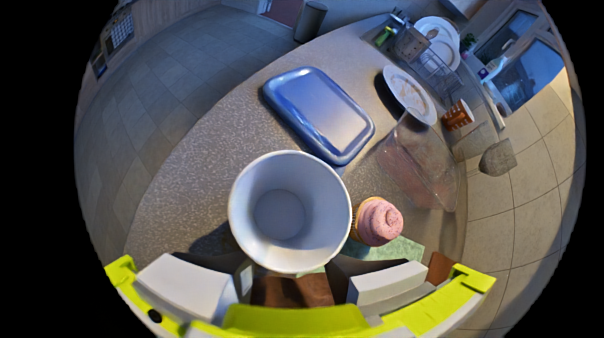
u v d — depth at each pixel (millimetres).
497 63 412
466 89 569
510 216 180
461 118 363
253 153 184
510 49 361
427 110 387
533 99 179
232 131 183
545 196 91
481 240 227
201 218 127
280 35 1784
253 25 1700
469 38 772
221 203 145
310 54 314
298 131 213
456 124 407
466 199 345
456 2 639
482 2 463
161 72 893
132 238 57
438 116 455
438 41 484
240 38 1492
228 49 1351
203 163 152
